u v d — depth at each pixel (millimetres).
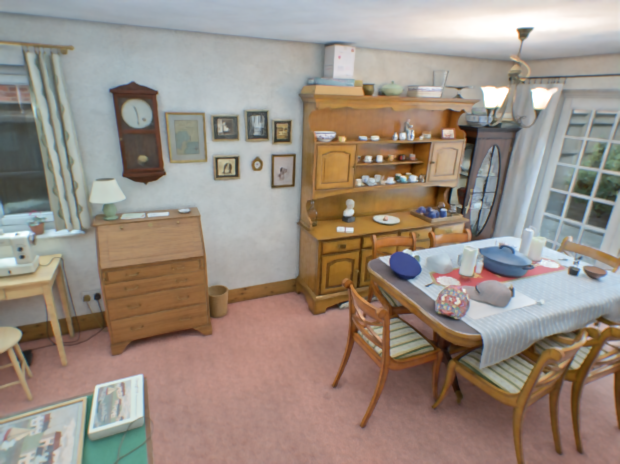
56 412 1523
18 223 2839
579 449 2208
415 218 3885
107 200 2671
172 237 2843
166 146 2949
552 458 2171
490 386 2088
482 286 2326
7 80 2539
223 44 2870
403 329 2523
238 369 2772
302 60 3151
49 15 2367
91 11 2187
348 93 3072
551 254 3100
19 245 2486
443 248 3123
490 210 4154
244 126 3141
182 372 2725
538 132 3782
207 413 2386
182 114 2898
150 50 2694
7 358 2815
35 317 2987
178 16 2229
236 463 2072
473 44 2945
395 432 2296
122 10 2123
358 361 2898
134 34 2625
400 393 2599
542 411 2495
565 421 2425
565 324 2256
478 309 2245
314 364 2849
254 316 3436
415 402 2527
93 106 2669
